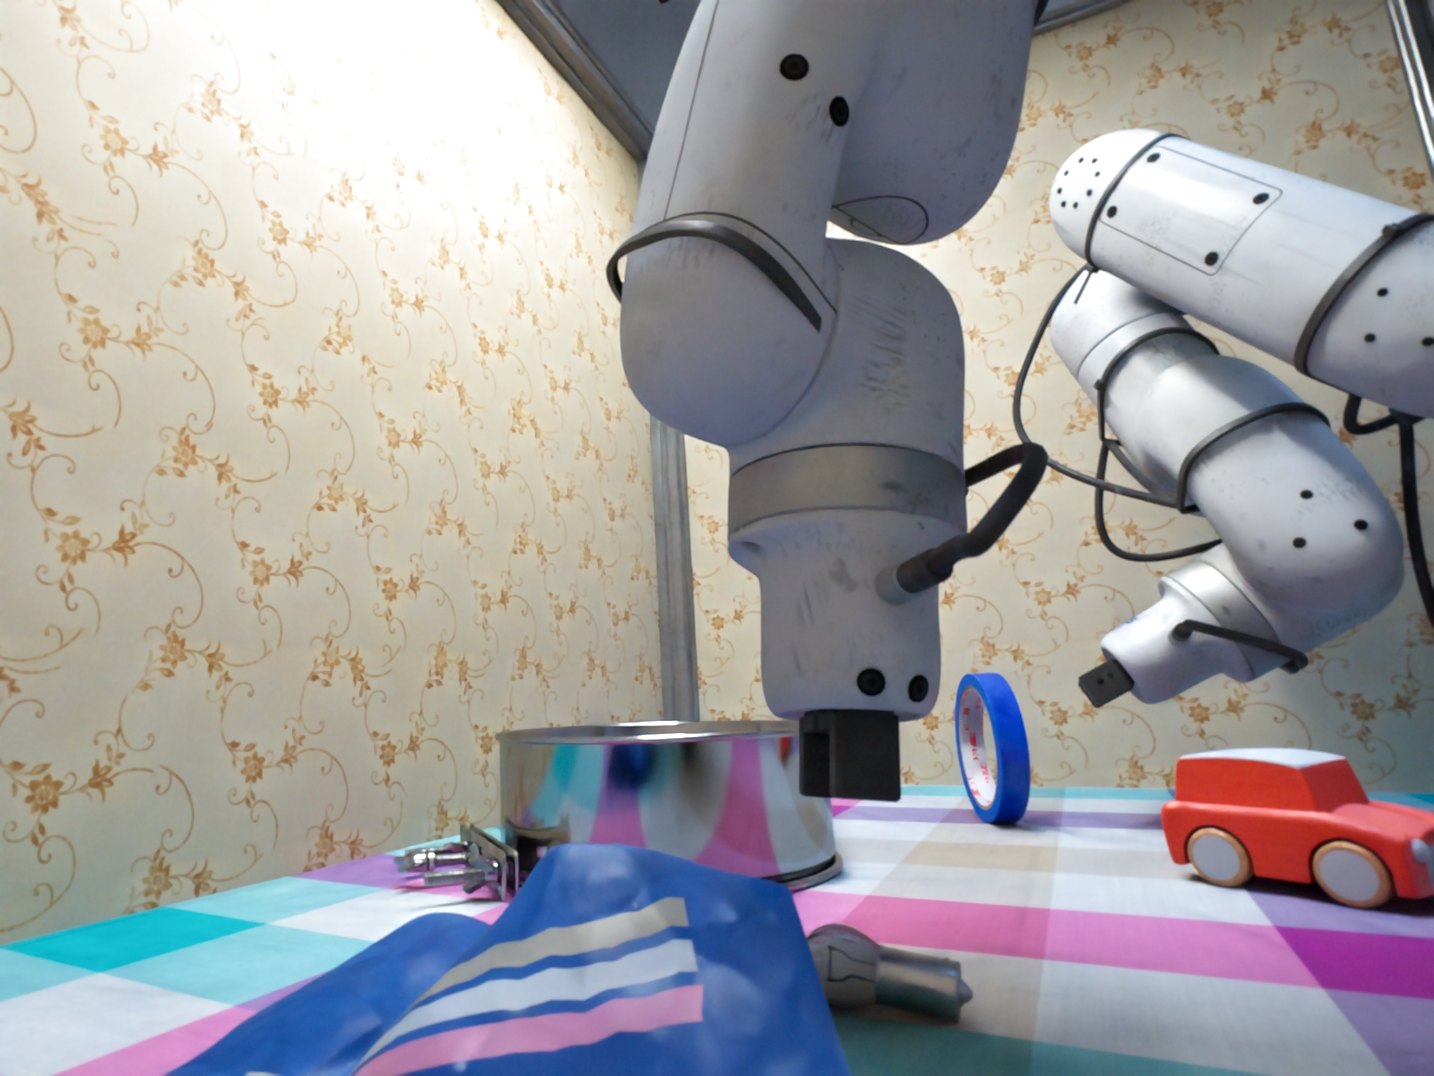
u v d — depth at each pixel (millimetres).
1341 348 392
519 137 779
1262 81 732
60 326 386
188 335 445
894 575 229
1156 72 775
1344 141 695
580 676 752
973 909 345
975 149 275
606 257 910
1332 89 705
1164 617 512
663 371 252
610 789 391
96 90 415
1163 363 564
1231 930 302
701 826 383
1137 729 703
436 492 610
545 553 727
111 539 394
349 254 561
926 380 262
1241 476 475
